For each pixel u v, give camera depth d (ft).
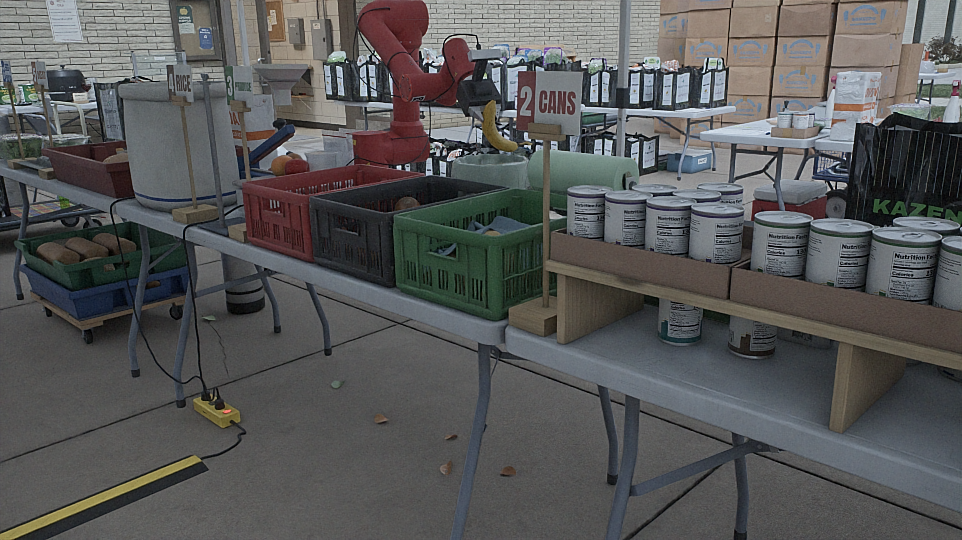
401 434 8.422
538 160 6.207
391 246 5.429
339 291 5.886
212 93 8.014
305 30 37.589
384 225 5.372
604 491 7.290
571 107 4.292
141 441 8.411
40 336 11.544
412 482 7.504
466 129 37.053
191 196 8.082
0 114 18.003
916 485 3.171
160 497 7.363
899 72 25.511
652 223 3.896
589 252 4.174
